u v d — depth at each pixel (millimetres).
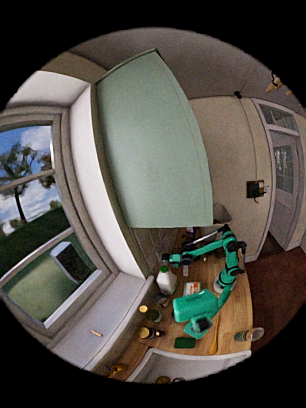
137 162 264
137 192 300
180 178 238
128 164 276
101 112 232
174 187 253
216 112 622
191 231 1002
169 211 283
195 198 242
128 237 371
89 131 236
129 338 179
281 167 760
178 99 154
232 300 272
